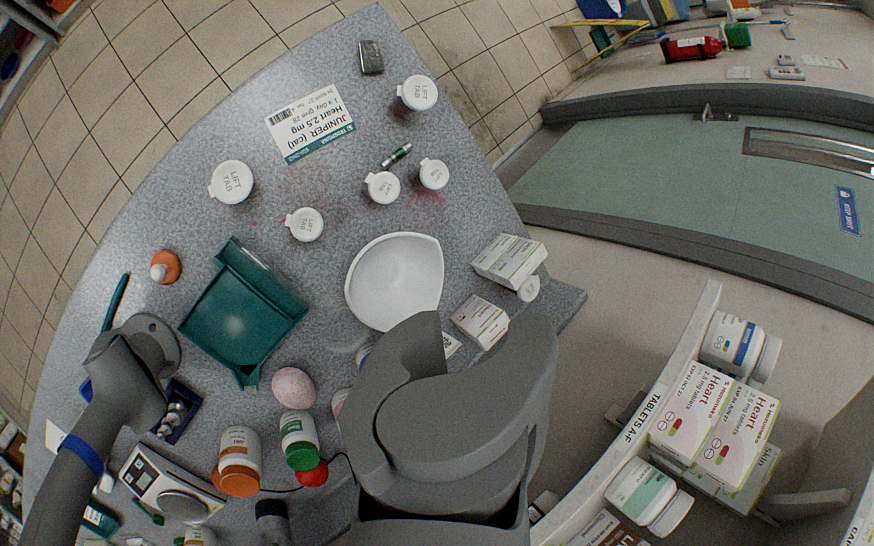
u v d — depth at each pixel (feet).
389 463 0.298
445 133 1.431
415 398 0.344
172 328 1.055
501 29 4.430
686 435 0.523
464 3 4.006
